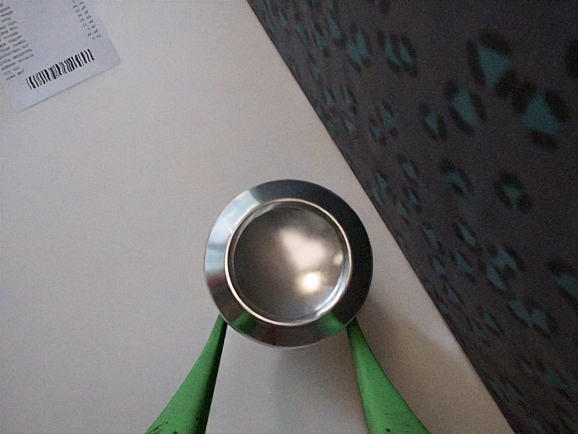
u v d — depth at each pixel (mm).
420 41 150
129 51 305
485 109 137
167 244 284
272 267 175
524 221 149
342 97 242
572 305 149
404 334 278
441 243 222
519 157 134
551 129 117
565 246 136
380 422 132
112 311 276
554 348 174
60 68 301
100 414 266
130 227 285
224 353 274
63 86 299
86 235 283
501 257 175
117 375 270
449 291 246
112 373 270
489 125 139
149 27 308
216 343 172
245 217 169
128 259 282
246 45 308
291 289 173
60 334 273
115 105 298
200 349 274
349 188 293
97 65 302
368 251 173
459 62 137
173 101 300
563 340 165
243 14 312
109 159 292
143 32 308
